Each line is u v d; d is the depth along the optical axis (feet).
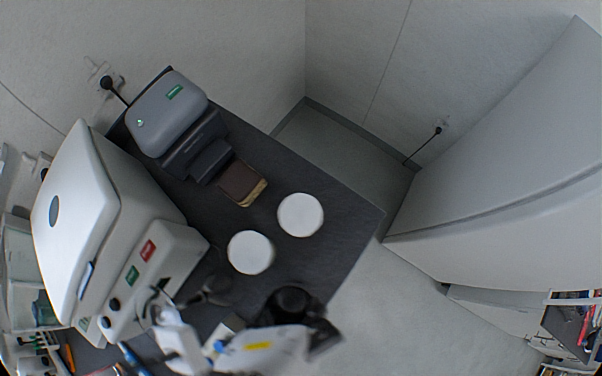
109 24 0.790
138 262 0.773
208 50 1.905
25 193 0.595
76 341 0.781
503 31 1.123
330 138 4.911
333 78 3.866
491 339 2.856
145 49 1.253
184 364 0.268
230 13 1.766
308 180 1.436
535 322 1.126
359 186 4.496
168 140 1.068
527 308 1.199
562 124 0.614
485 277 1.881
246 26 2.102
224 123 1.420
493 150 1.647
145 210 0.856
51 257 0.463
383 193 4.433
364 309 3.587
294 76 3.953
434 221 2.329
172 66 1.643
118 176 0.803
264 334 0.590
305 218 1.053
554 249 0.679
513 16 0.874
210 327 1.080
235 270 1.228
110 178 0.719
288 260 1.254
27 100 0.419
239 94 2.904
